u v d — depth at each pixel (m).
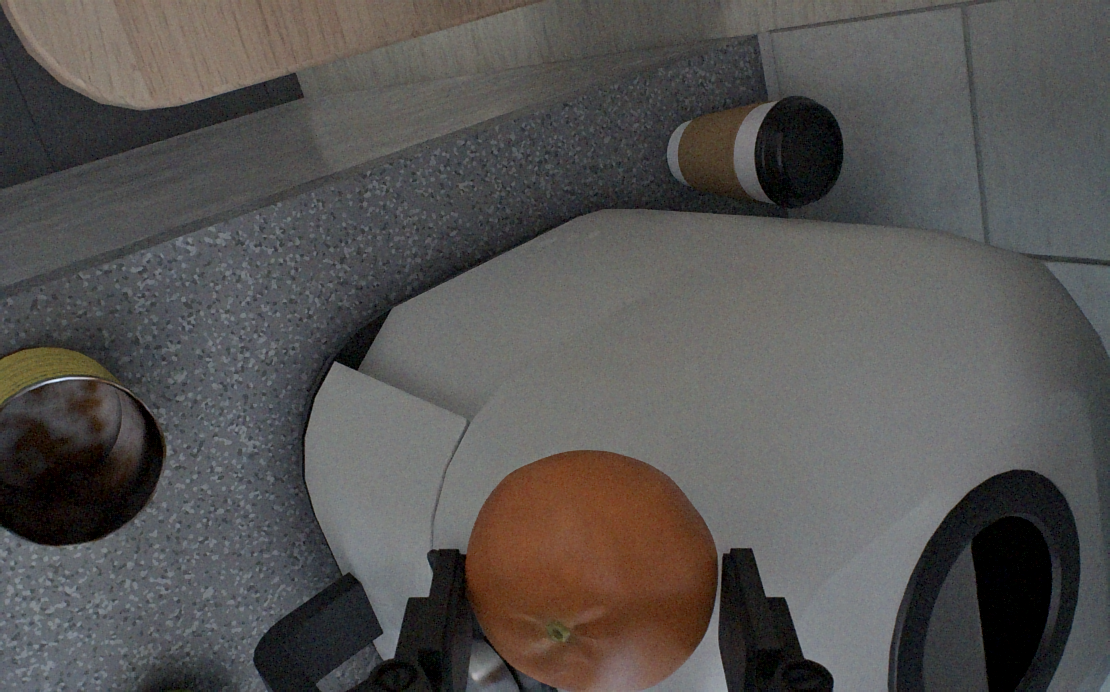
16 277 0.511
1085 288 0.571
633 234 0.533
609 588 0.222
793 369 0.353
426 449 0.420
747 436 0.331
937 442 0.353
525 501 0.236
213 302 0.511
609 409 0.357
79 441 0.485
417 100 0.893
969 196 0.609
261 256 0.521
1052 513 0.394
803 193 0.579
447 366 0.471
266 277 0.524
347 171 0.566
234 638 0.547
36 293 0.466
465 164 0.578
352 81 1.285
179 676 0.534
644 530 0.227
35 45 0.460
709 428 0.334
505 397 0.402
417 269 0.572
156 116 1.336
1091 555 0.422
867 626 0.343
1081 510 0.411
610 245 0.527
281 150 0.782
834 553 0.328
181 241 0.498
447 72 1.078
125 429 0.483
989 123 0.579
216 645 0.542
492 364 0.443
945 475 0.355
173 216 0.577
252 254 0.518
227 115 1.386
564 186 0.618
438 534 0.400
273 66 0.520
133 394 0.414
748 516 0.317
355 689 0.437
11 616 0.483
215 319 0.513
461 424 0.409
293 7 0.520
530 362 0.415
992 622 0.387
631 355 0.388
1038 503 0.387
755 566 0.242
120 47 0.479
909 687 0.359
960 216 0.620
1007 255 0.404
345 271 0.548
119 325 0.488
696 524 0.240
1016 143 0.570
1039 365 0.381
